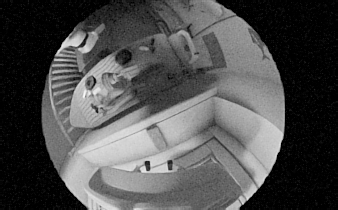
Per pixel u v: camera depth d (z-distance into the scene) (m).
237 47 0.270
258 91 0.133
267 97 0.077
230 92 0.241
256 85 0.166
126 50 0.297
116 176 0.063
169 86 0.445
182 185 0.058
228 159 0.165
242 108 0.148
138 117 0.395
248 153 0.117
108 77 0.211
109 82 0.215
